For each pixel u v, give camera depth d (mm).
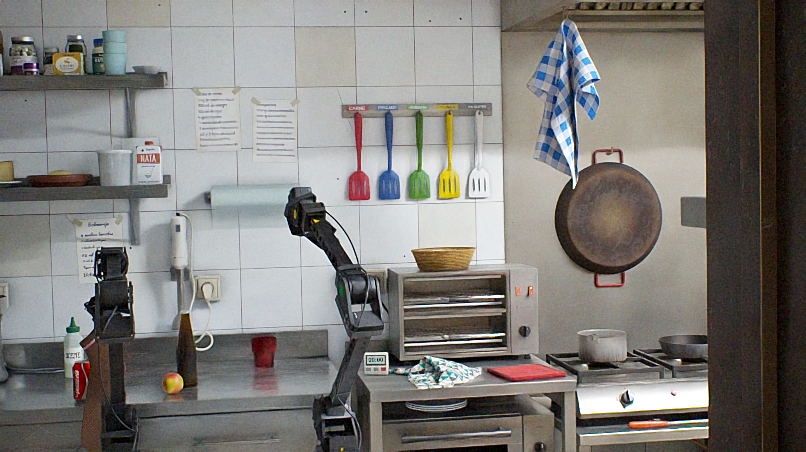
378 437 3214
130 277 3709
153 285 3722
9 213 3636
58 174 3456
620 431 3352
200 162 3731
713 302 838
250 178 3760
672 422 3397
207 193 3735
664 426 3403
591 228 3909
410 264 3864
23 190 3381
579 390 3420
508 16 3774
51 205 3657
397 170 3843
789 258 724
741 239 764
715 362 837
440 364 3343
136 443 2752
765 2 731
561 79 3235
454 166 3875
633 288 3998
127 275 3707
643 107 3976
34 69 3411
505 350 3624
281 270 3791
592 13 3841
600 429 3383
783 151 728
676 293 4026
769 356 742
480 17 3868
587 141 3947
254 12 3740
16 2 3612
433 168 3863
